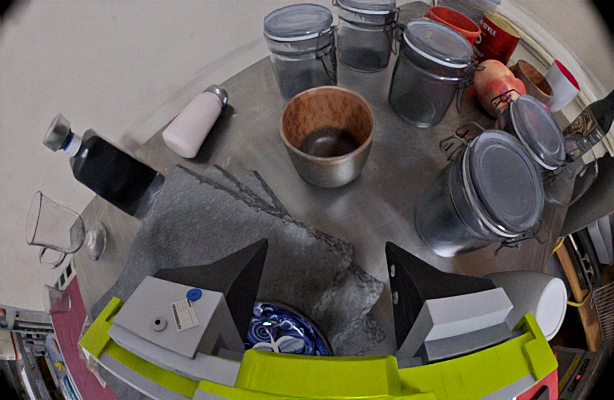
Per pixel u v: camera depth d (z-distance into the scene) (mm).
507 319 113
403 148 257
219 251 191
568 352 309
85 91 237
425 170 244
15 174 176
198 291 72
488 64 211
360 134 231
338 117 237
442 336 57
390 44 247
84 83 225
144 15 220
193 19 286
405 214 230
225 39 361
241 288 90
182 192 215
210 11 292
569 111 316
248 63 442
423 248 215
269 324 156
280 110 301
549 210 192
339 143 260
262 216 198
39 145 208
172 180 222
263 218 197
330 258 180
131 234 268
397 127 268
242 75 343
